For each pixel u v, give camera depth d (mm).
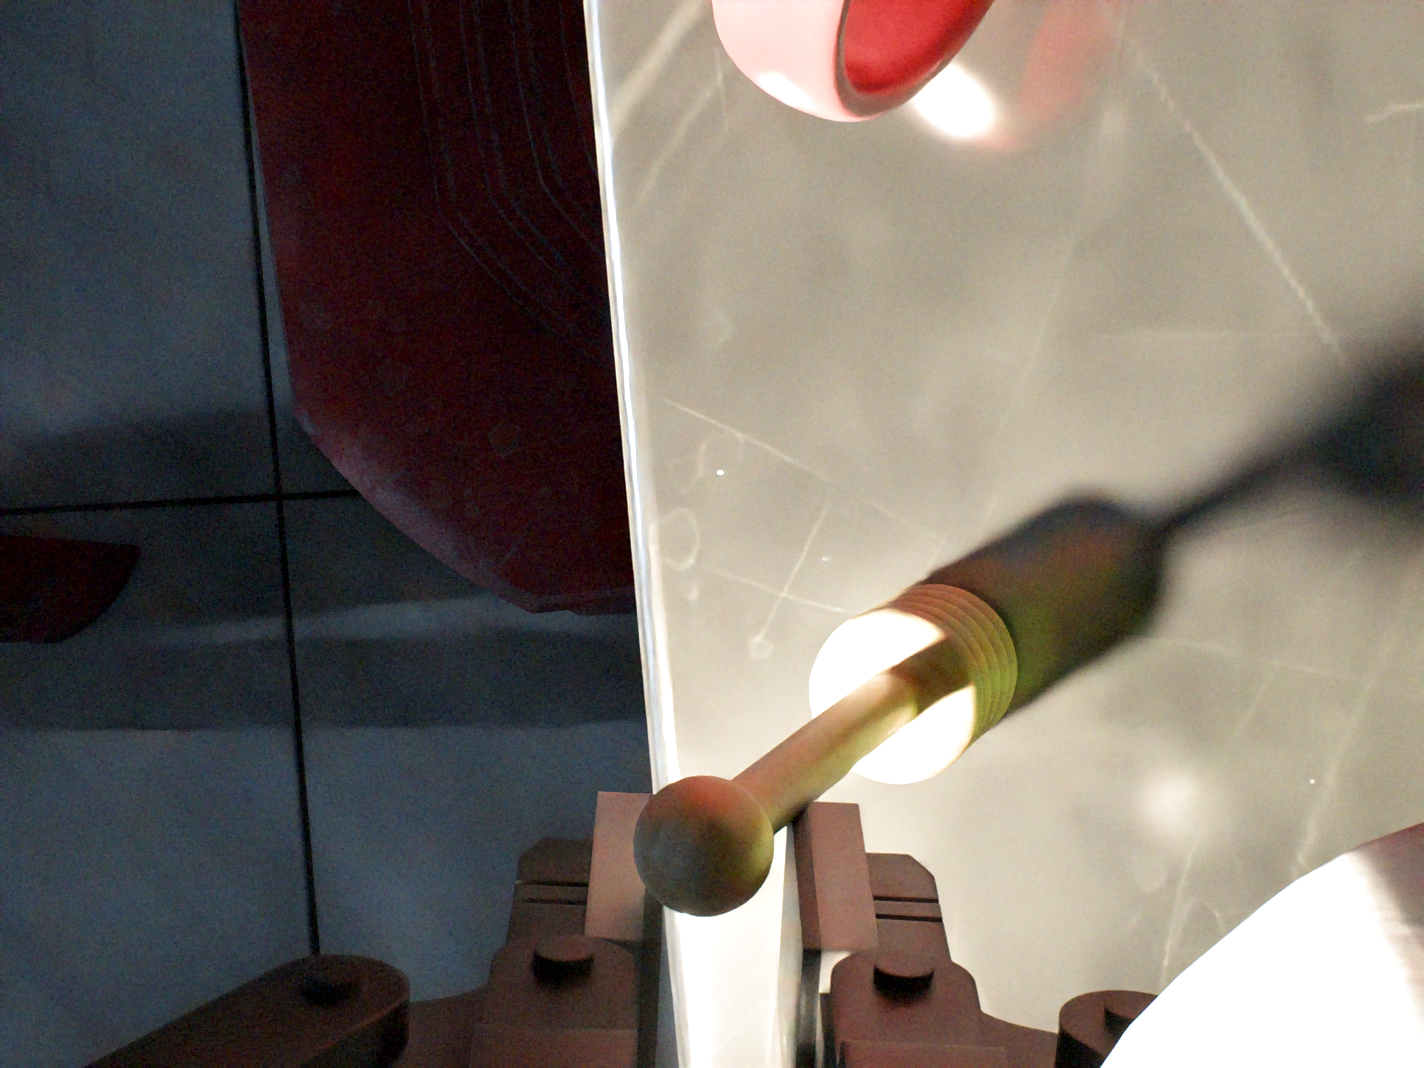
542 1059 198
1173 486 327
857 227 336
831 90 271
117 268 1206
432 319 679
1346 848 324
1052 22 327
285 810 1201
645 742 1148
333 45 681
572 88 664
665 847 233
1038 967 337
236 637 1202
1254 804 327
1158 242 326
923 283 335
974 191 332
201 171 1190
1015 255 331
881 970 223
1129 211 326
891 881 256
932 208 333
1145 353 327
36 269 1218
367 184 682
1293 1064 76
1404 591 320
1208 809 329
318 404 691
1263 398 323
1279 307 322
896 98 296
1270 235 322
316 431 697
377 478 689
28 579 1159
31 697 1236
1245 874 328
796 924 243
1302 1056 76
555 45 666
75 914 1237
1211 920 330
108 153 1203
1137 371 327
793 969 245
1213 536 326
